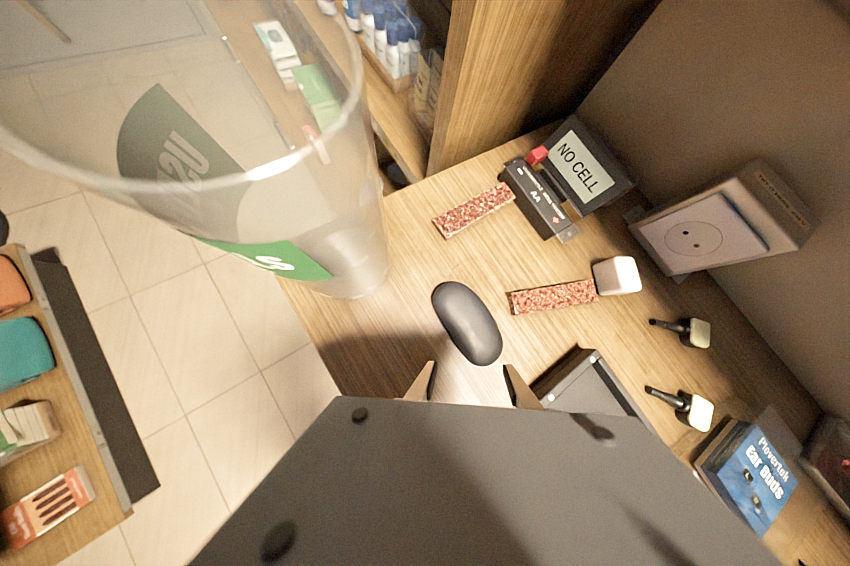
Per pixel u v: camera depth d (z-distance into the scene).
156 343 0.932
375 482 0.057
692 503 0.050
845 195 0.220
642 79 0.293
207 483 0.853
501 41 0.203
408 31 0.401
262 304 1.034
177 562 0.789
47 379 0.731
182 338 0.951
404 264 0.262
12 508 0.640
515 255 0.290
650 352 0.289
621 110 0.326
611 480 0.056
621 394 0.240
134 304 0.952
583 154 0.270
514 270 0.285
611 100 0.329
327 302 0.238
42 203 0.987
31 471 0.675
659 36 0.264
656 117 0.300
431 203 0.288
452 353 0.247
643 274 0.318
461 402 0.236
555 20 0.216
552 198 0.290
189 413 0.895
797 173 0.235
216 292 1.014
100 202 1.025
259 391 0.951
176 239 1.040
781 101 0.222
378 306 0.246
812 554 0.259
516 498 0.052
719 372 0.299
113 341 0.910
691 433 0.271
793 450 0.289
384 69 0.452
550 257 0.299
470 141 0.315
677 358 0.293
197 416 0.897
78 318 0.883
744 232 0.232
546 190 0.292
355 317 0.239
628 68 0.298
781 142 0.234
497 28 0.190
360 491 0.055
